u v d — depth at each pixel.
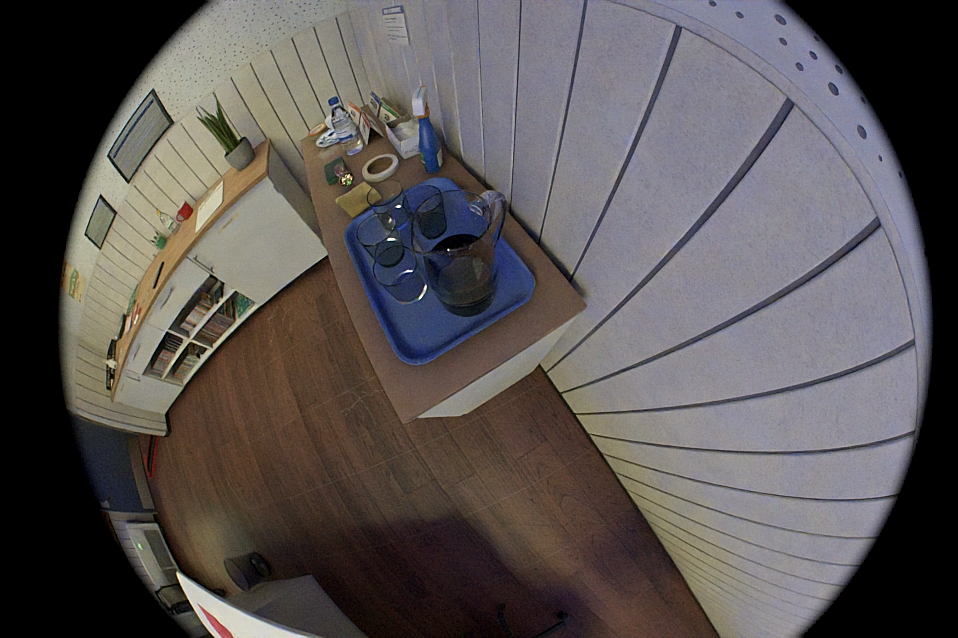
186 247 0.648
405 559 0.980
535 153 0.411
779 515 0.204
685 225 0.250
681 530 0.642
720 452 0.355
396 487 1.110
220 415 1.166
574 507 1.077
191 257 0.708
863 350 0.073
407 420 0.445
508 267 0.530
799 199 0.105
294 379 1.268
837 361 0.110
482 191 0.602
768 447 0.234
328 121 0.627
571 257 0.522
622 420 0.715
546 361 1.114
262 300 1.294
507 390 1.262
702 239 0.238
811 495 0.137
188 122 0.378
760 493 0.262
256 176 0.735
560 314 0.503
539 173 0.441
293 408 1.216
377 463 1.145
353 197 0.585
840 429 0.103
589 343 0.663
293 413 1.207
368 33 0.548
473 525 1.056
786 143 0.087
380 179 0.622
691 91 0.135
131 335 0.513
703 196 0.205
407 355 0.464
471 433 1.200
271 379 1.263
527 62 0.265
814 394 0.147
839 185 0.056
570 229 0.468
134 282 0.579
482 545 1.020
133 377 0.589
